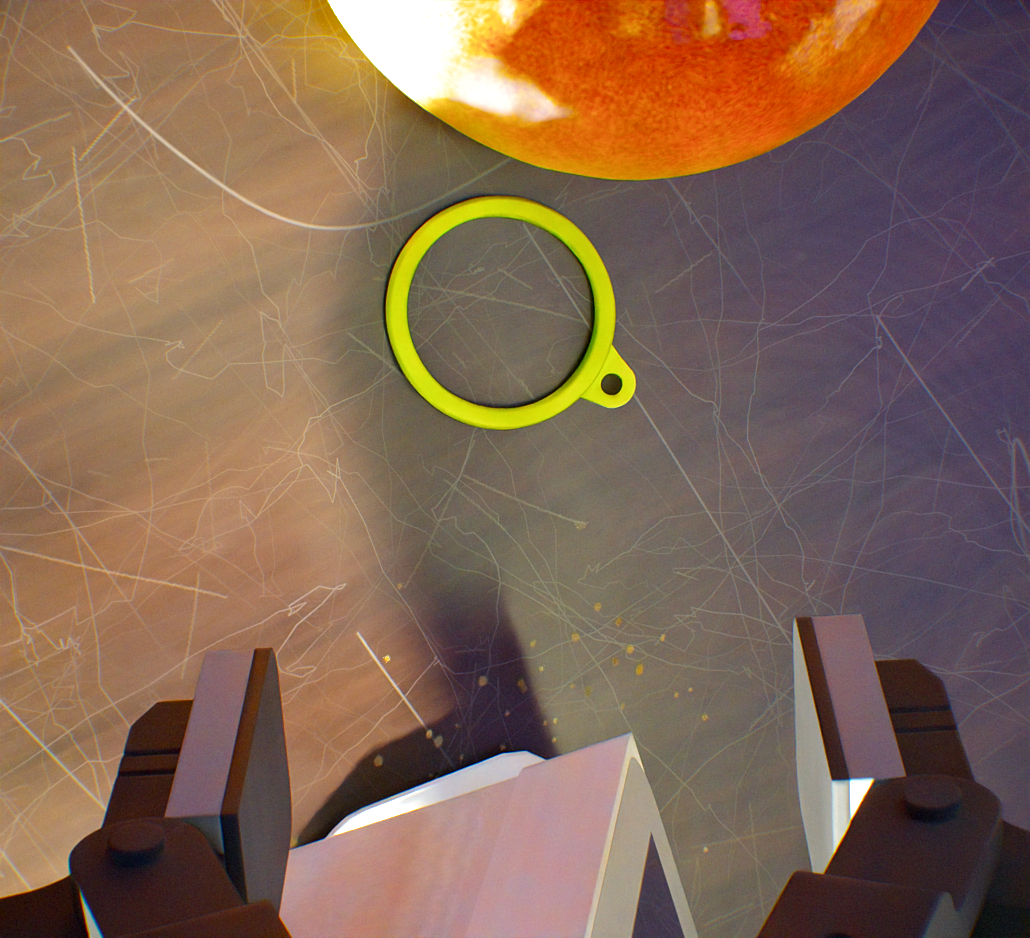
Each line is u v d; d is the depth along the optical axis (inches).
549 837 12.77
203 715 10.07
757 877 16.16
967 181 15.90
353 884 12.89
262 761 10.13
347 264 15.04
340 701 15.37
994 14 15.80
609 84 13.52
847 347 15.85
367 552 15.29
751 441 15.78
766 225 15.63
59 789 15.03
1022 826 16.55
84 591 14.92
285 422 15.08
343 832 13.81
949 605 16.23
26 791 14.99
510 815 13.25
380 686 15.42
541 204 15.18
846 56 13.84
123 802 9.81
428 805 13.90
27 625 14.87
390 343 15.17
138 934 8.23
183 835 9.16
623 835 12.98
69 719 15.00
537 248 15.31
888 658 16.18
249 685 10.28
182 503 14.99
